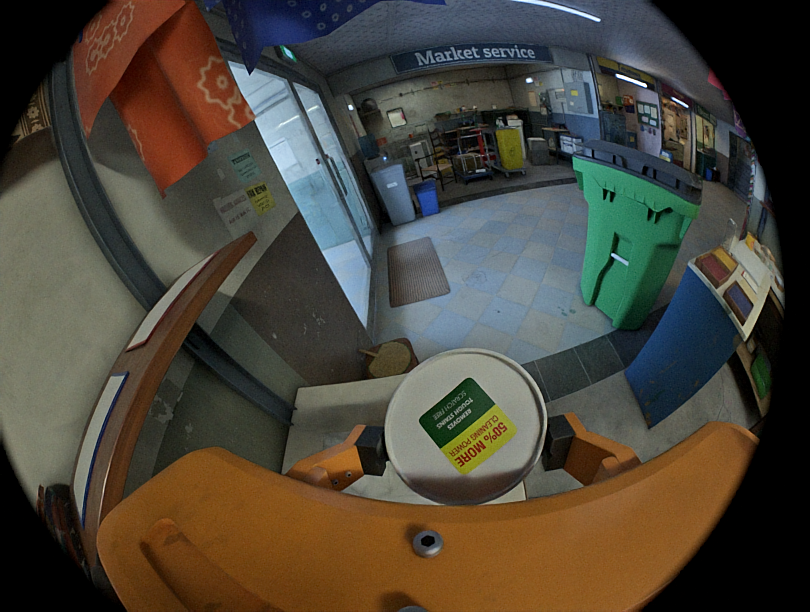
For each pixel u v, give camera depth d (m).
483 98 4.455
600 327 1.153
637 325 0.941
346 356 1.178
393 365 1.109
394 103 4.801
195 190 0.450
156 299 0.324
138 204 0.283
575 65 1.467
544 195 2.675
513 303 1.618
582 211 2.120
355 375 1.222
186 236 0.421
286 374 0.694
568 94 2.236
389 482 0.421
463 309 1.760
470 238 2.440
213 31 0.343
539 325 1.395
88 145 0.117
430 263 2.327
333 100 2.384
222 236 0.544
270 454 0.506
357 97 4.684
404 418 0.090
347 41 1.322
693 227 1.016
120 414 0.097
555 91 2.620
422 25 1.204
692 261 0.319
